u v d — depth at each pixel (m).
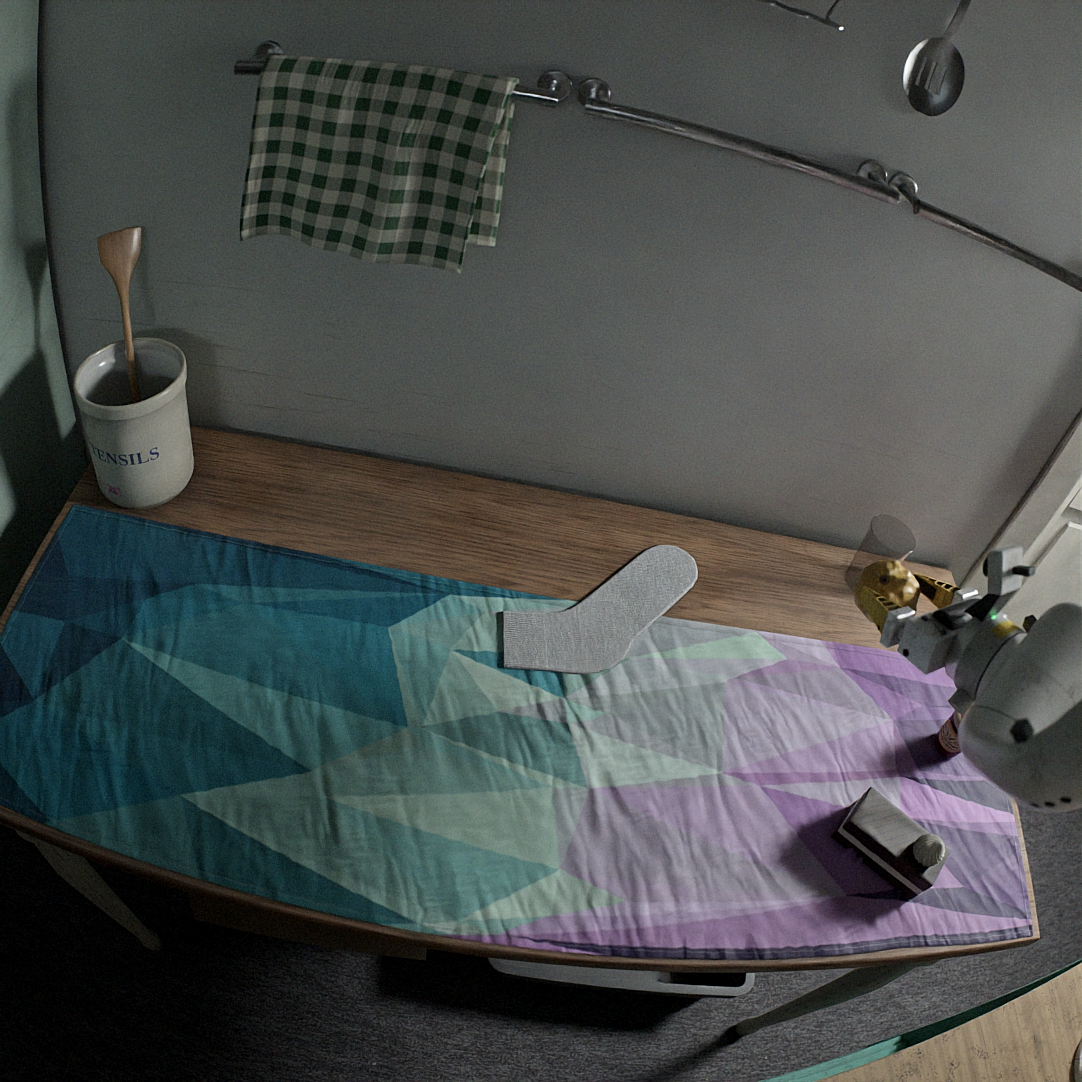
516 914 0.604
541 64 0.626
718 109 0.645
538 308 0.821
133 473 0.776
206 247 0.772
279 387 0.911
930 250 0.722
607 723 0.760
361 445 0.971
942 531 1.012
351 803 0.645
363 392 0.912
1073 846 1.577
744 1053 1.161
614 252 0.768
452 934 0.580
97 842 0.550
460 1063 1.080
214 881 0.561
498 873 0.628
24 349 0.758
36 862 1.116
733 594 0.918
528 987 1.209
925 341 0.804
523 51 0.617
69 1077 0.843
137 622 0.718
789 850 0.690
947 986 1.285
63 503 0.944
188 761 0.631
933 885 0.678
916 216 0.697
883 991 1.274
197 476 0.876
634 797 0.707
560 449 0.958
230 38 0.596
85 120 0.643
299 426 0.953
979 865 0.700
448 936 0.578
